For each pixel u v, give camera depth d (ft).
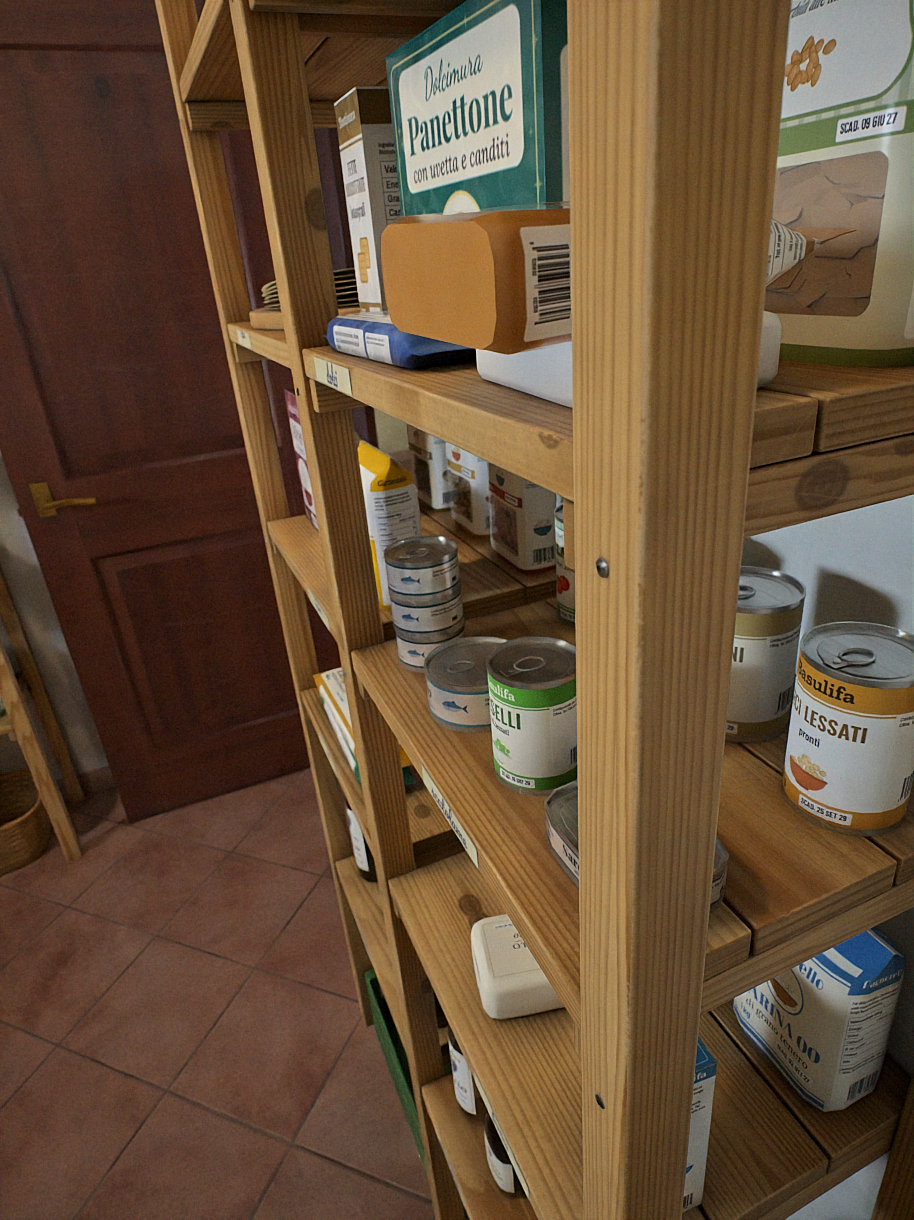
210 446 6.494
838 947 1.790
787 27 0.582
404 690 2.130
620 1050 1.059
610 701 0.844
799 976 1.853
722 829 1.537
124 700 6.990
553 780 1.659
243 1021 5.427
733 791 1.638
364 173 2.086
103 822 7.559
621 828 0.893
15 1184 4.552
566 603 2.388
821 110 1.031
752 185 0.619
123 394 6.062
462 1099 3.123
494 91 1.387
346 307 2.591
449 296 0.910
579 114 0.646
